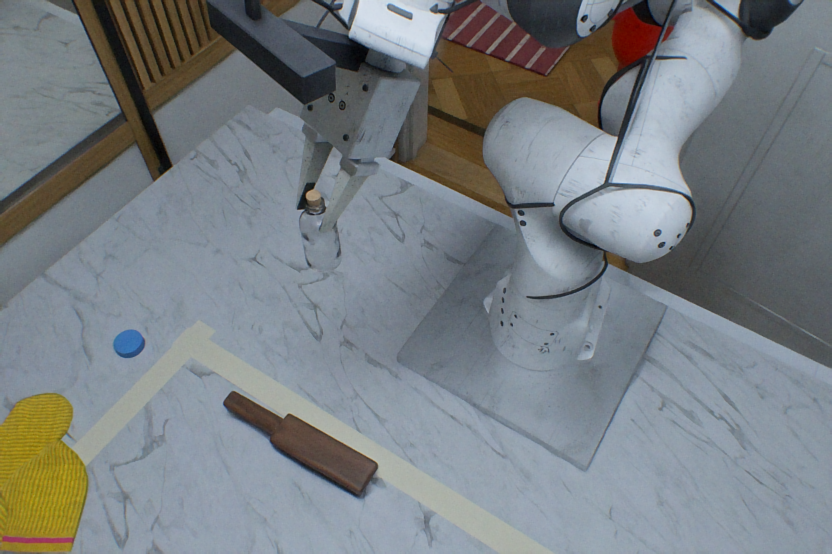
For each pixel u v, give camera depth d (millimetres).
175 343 1018
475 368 977
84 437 928
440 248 1132
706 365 1002
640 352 995
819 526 864
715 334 1035
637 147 697
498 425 943
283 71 464
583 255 810
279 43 469
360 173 605
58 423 935
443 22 542
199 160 1254
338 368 995
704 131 1498
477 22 2808
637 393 974
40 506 854
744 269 1668
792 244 1529
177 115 1393
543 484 893
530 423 927
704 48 782
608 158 689
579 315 910
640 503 879
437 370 975
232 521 862
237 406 916
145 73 1265
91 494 881
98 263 1108
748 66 1338
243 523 860
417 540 849
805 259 1531
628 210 672
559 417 933
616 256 2076
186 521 861
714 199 1596
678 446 926
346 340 1023
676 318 1052
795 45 1252
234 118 1325
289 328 1035
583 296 866
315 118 601
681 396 972
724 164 1517
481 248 1111
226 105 1510
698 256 1739
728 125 1449
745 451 923
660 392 975
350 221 1166
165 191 1206
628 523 864
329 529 857
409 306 1061
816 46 1229
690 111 756
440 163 2314
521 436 933
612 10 543
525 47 2706
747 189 1518
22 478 865
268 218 1169
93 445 921
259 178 1227
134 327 1035
